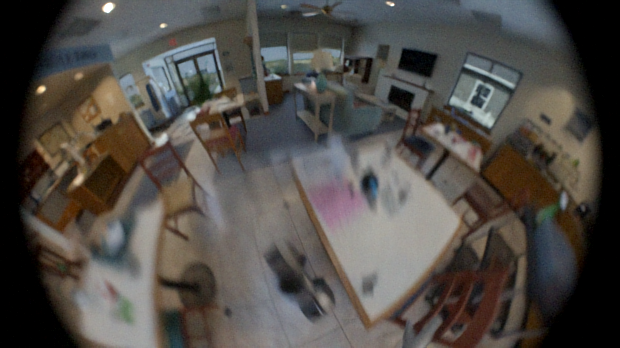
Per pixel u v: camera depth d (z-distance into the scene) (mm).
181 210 799
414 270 333
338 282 839
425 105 2638
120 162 1285
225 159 1890
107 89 929
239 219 161
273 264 406
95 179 771
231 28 2553
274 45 3493
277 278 307
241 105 1577
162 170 1686
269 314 652
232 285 774
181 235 902
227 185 166
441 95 2258
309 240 1101
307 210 536
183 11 1113
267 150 2043
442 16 1113
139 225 382
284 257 433
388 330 518
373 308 269
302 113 2663
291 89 4729
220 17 1999
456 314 189
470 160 799
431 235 416
